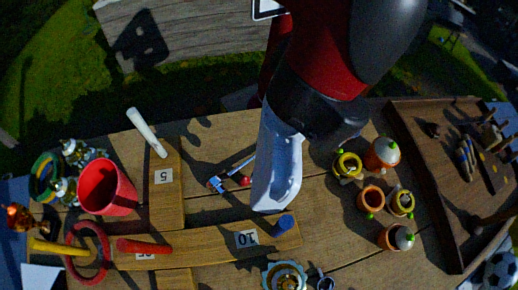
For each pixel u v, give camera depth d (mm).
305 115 184
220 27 1469
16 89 1336
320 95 164
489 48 4171
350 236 371
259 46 1742
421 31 1812
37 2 1876
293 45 156
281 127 241
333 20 119
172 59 1601
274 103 197
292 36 157
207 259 308
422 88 1869
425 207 413
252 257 338
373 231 379
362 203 368
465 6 3488
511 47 4536
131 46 1332
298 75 162
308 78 158
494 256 531
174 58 1599
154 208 337
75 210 321
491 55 3732
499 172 454
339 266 342
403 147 483
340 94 162
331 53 135
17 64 1660
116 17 1058
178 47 1515
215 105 1438
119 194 279
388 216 397
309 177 426
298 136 246
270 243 334
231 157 430
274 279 262
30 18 1848
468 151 456
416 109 548
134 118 267
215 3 1267
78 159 335
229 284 309
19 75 1482
